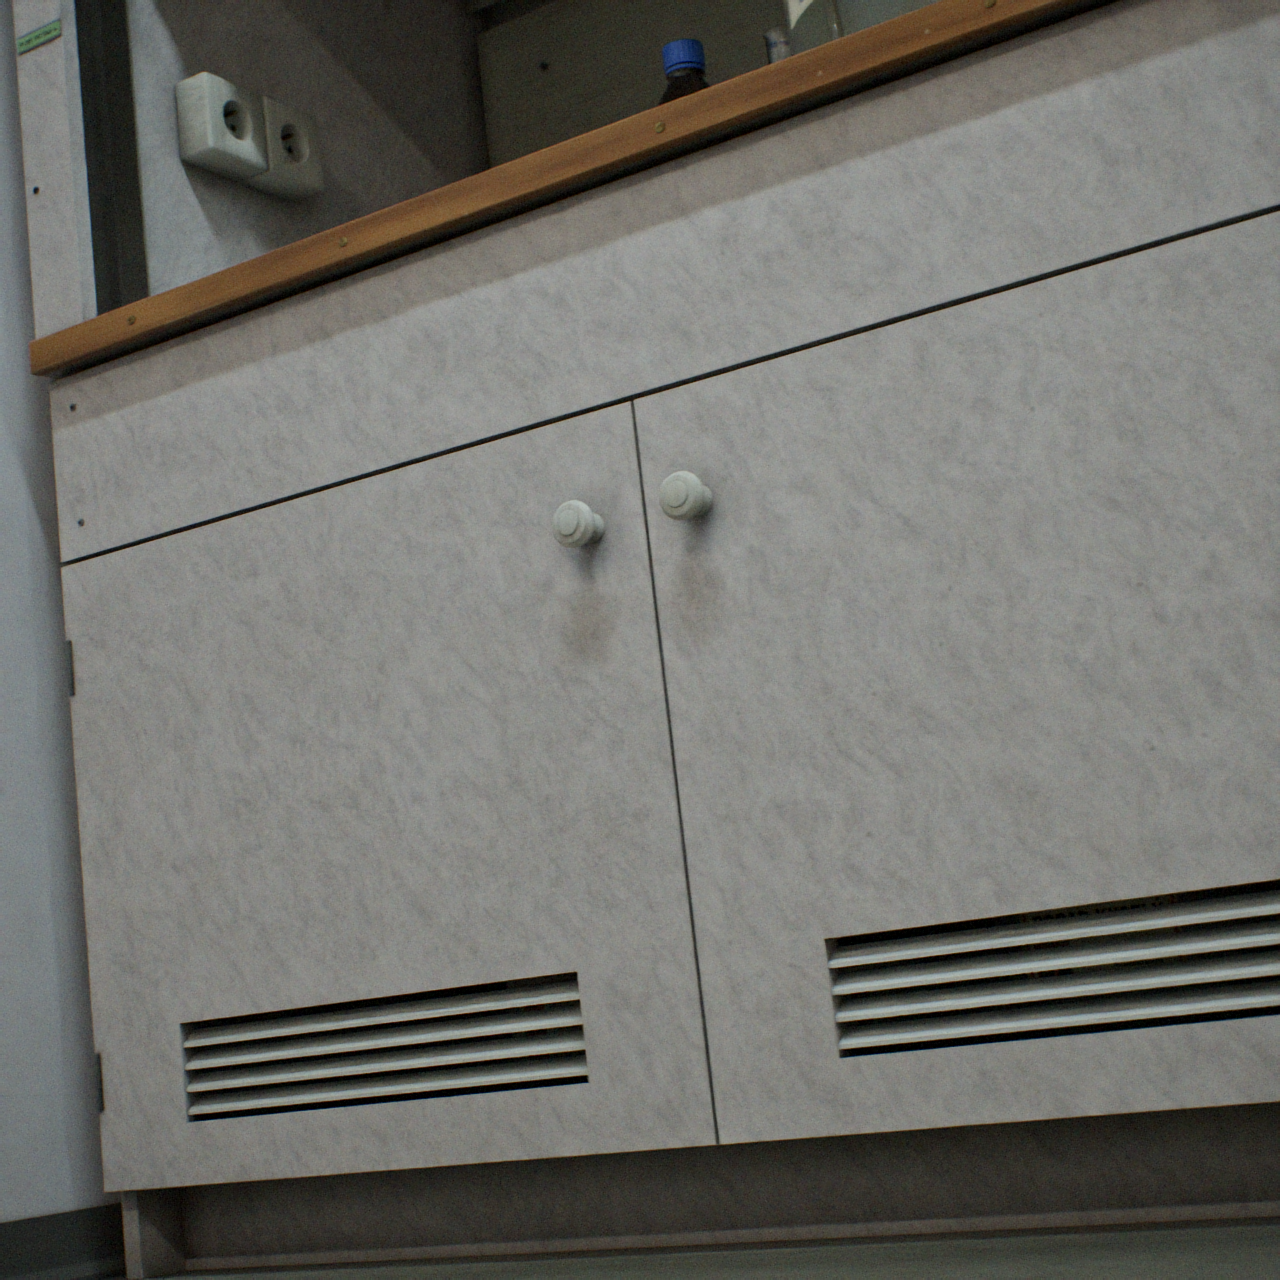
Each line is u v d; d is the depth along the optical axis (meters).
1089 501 1.417
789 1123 1.499
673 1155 1.627
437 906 1.678
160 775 1.848
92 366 1.950
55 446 1.951
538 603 1.649
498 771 1.657
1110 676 1.400
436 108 2.502
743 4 2.377
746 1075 1.520
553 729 1.632
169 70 2.135
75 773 1.904
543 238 1.674
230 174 2.166
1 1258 1.804
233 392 1.838
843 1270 1.352
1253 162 1.376
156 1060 1.824
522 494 1.666
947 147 1.494
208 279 1.837
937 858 1.455
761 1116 1.511
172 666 1.851
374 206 2.370
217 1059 1.794
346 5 2.396
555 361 1.659
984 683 1.447
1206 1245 1.276
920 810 1.465
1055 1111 1.397
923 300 1.494
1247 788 1.346
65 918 1.932
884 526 1.496
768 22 2.357
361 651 1.740
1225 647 1.361
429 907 1.682
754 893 1.528
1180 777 1.370
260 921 1.774
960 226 1.483
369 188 2.368
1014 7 1.453
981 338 1.468
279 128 2.192
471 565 1.687
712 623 1.565
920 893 1.460
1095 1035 1.386
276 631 1.790
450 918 1.670
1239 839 1.347
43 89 1.983
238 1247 1.850
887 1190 1.531
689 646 1.574
